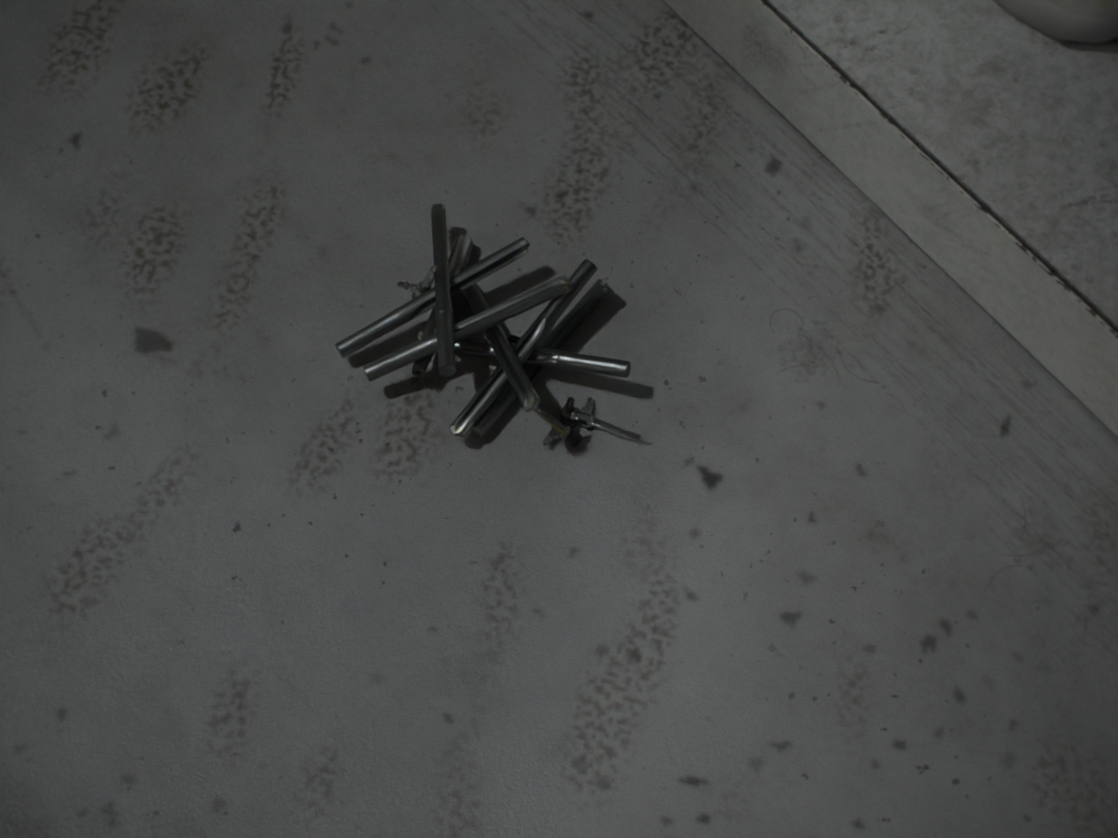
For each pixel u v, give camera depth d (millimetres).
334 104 1157
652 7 1198
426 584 1015
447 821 956
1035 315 1060
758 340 1089
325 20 1187
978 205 1047
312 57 1173
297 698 984
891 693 994
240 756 969
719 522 1036
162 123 1147
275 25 1184
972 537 1036
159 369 1070
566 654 999
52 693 981
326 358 1076
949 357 1088
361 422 1058
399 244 1113
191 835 949
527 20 1191
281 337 1082
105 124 1146
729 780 970
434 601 1010
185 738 972
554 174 1138
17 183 1125
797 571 1024
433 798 961
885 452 1058
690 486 1046
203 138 1143
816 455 1056
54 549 1018
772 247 1119
